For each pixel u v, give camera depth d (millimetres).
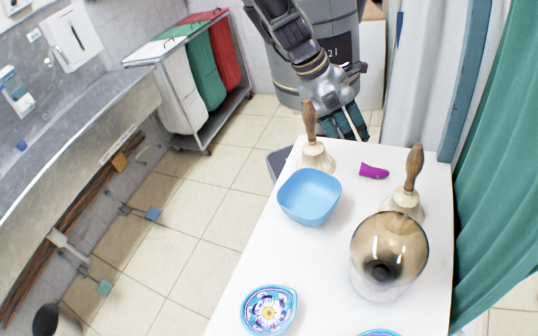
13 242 851
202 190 1945
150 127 2151
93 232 1746
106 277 1563
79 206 1625
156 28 1989
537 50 198
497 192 274
